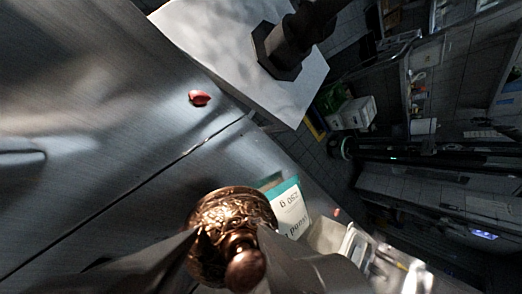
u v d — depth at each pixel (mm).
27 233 110
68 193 121
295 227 251
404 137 1747
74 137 120
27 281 112
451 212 1694
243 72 315
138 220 152
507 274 2799
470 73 1279
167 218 169
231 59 295
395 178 2397
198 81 177
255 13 321
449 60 1279
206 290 209
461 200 1735
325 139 2007
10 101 101
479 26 1051
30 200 109
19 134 104
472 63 1222
